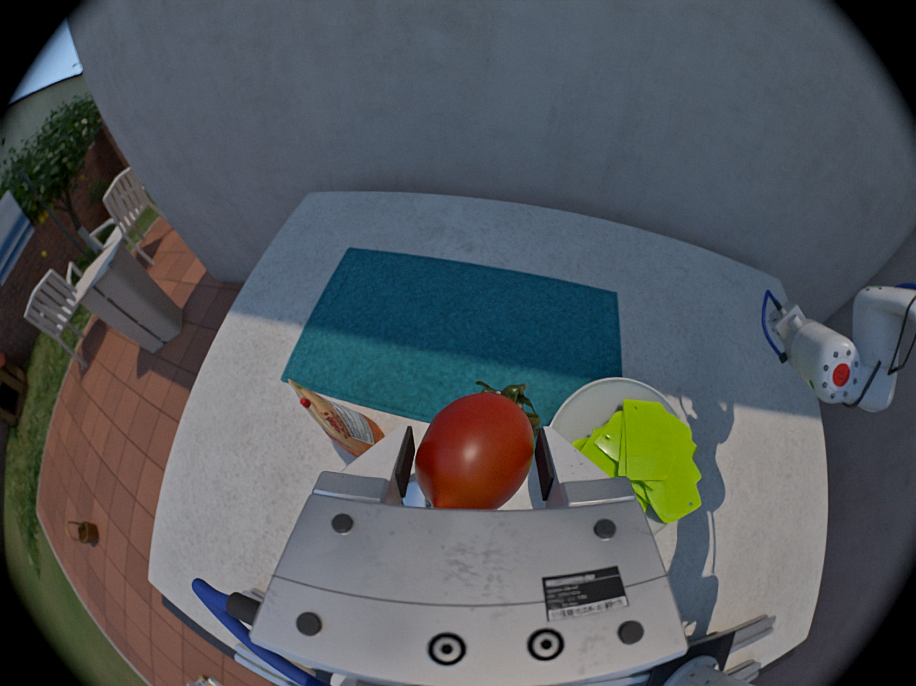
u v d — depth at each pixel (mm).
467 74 530
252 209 1038
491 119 626
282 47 458
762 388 458
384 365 499
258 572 330
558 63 460
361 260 614
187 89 509
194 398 469
